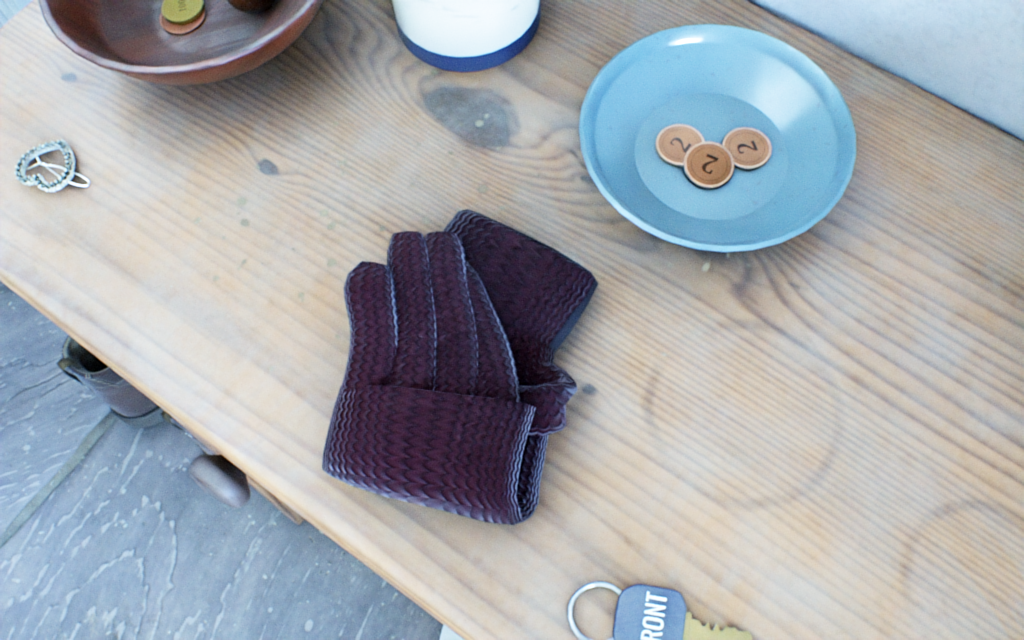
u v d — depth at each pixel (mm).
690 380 430
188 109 504
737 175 467
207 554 1209
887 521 401
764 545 399
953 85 486
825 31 512
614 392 429
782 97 477
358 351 403
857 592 390
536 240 434
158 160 491
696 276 452
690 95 487
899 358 431
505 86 502
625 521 406
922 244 454
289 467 421
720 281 450
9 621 1182
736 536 401
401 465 385
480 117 494
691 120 481
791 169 465
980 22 446
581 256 458
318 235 469
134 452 1269
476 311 415
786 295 446
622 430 422
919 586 389
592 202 470
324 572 1195
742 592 392
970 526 399
